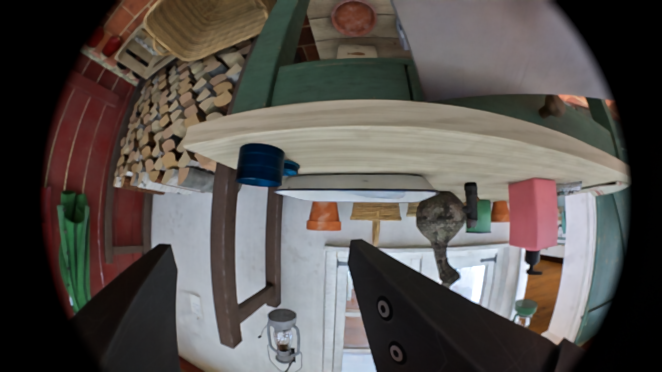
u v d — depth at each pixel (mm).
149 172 481
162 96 558
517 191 244
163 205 874
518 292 529
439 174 256
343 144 169
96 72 313
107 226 524
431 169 234
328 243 709
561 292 632
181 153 524
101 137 488
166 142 486
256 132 145
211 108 479
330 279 722
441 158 185
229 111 414
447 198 375
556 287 1302
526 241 211
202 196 823
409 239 667
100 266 472
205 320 744
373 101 134
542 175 183
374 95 187
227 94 447
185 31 394
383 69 190
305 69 205
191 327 753
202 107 470
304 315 683
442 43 80
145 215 812
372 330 52
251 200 777
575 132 133
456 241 636
